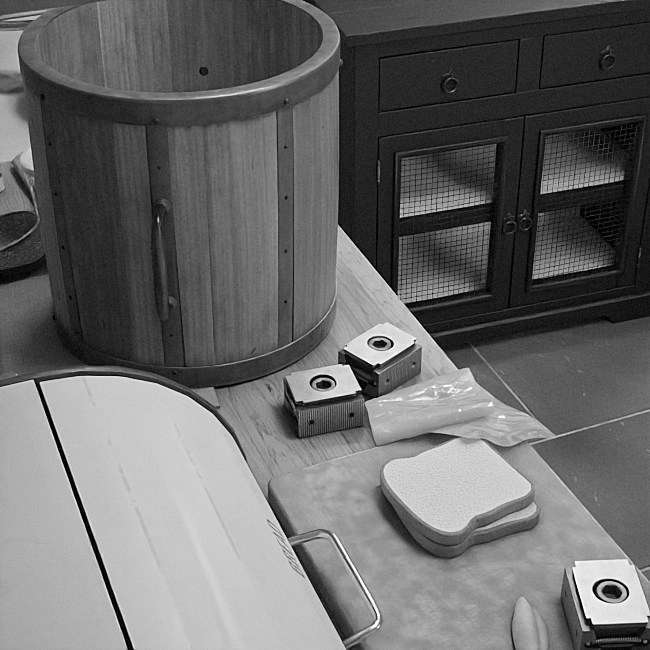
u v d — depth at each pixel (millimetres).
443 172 2895
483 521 1074
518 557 1065
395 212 2646
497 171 2680
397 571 1052
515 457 1173
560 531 1091
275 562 916
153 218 1152
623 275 2954
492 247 2785
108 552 851
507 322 2901
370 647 985
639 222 2882
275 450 1217
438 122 2570
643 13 2584
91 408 986
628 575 992
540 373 2844
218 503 936
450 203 2773
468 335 2884
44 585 821
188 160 1153
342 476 1152
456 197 2795
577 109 2660
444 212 2694
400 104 2519
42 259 1499
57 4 782
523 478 1110
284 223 1233
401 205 2766
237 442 1127
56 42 1303
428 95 2529
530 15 2473
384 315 1411
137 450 953
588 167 2912
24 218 1516
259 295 1257
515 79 2573
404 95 2511
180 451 976
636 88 2679
